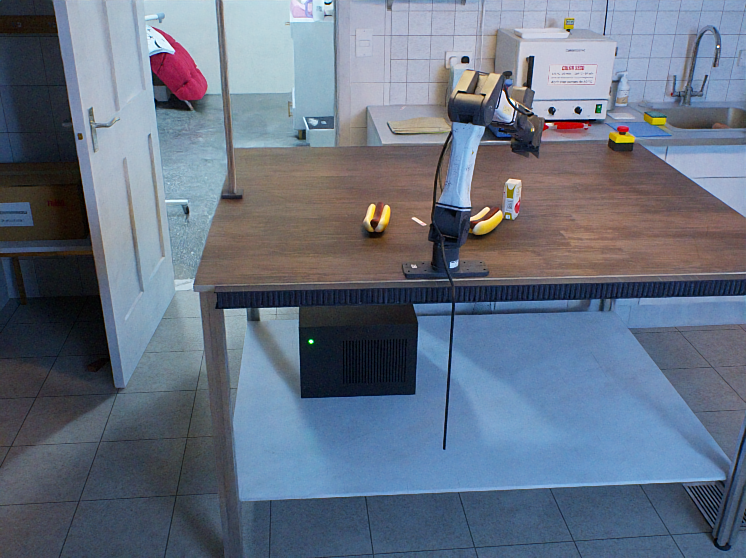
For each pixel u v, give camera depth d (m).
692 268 1.849
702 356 3.244
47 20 3.127
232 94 7.763
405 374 2.508
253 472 2.186
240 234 2.013
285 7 7.492
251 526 2.320
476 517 2.365
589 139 2.946
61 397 2.921
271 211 2.169
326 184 2.389
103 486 2.474
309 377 2.485
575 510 2.397
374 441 2.320
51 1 3.114
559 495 2.459
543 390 2.578
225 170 5.493
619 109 3.405
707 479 2.188
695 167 3.077
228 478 1.998
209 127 6.575
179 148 5.986
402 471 2.196
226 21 7.496
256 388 2.570
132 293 3.093
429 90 3.412
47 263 3.602
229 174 2.247
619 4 3.329
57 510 2.373
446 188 1.757
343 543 2.262
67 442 2.676
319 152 2.706
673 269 1.843
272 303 1.743
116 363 2.923
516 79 3.058
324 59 5.973
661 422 2.422
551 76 3.064
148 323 3.273
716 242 1.998
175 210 4.751
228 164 2.234
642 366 2.722
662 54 3.443
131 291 3.079
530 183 2.419
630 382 2.628
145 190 3.251
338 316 2.468
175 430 2.744
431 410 2.467
